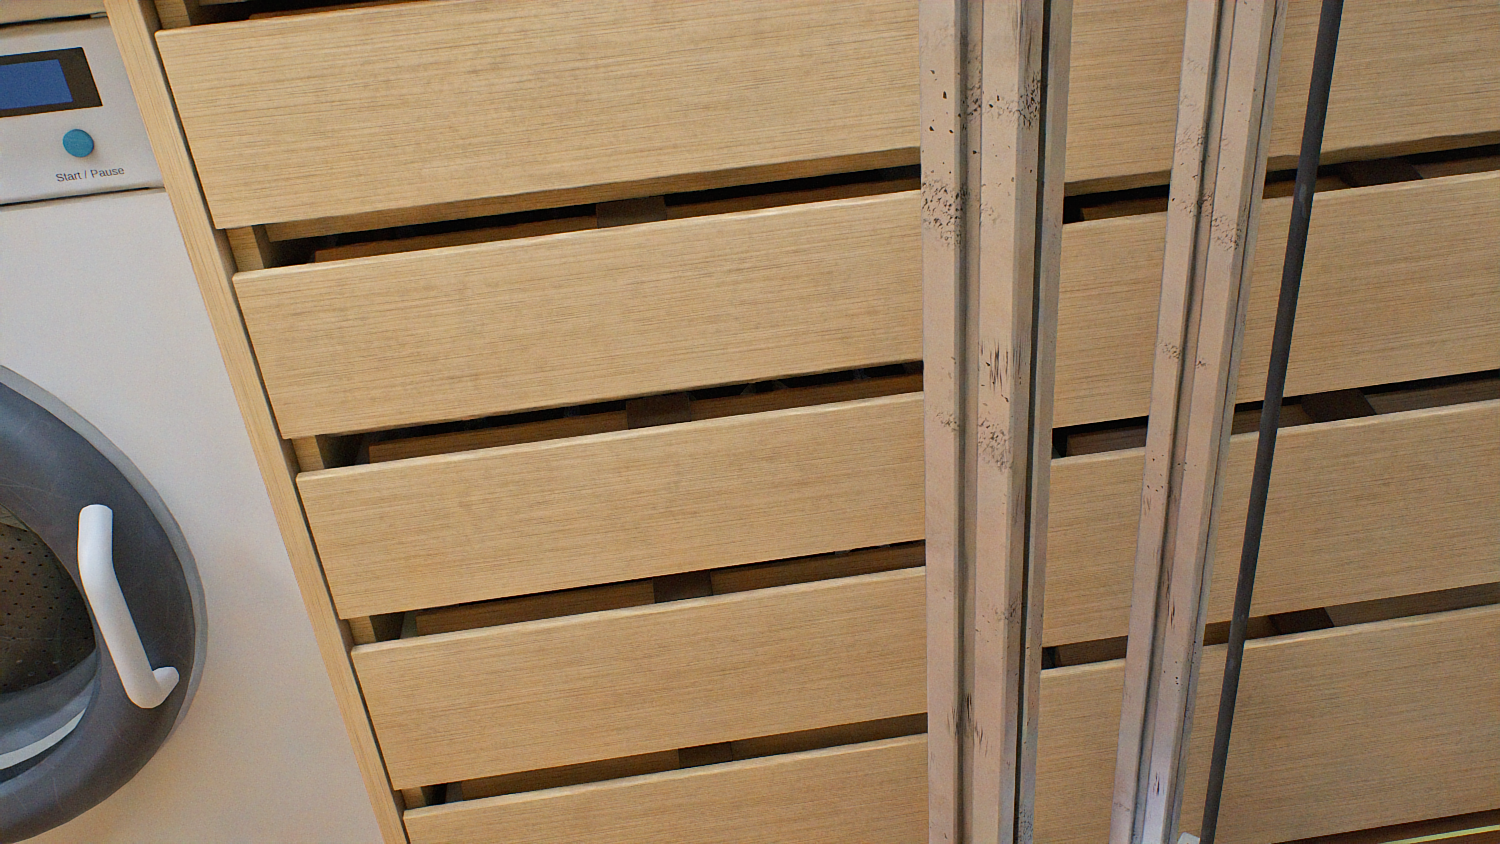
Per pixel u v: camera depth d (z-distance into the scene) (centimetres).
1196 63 64.4
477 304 76.9
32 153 71.8
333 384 78.4
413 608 87.6
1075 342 83.2
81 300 76.9
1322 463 90.7
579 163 73.2
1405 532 94.9
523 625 90.1
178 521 85.4
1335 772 107.5
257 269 76.2
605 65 70.6
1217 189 66.7
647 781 98.7
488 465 82.6
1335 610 102.7
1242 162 65.3
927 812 104.0
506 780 101.1
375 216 77.9
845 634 93.4
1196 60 64.3
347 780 98.8
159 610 84.1
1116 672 98.6
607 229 76.0
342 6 70.9
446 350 78.1
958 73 42.6
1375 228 81.6
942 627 55.4
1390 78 76.5
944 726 58.3
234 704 93.7
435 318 77.0
